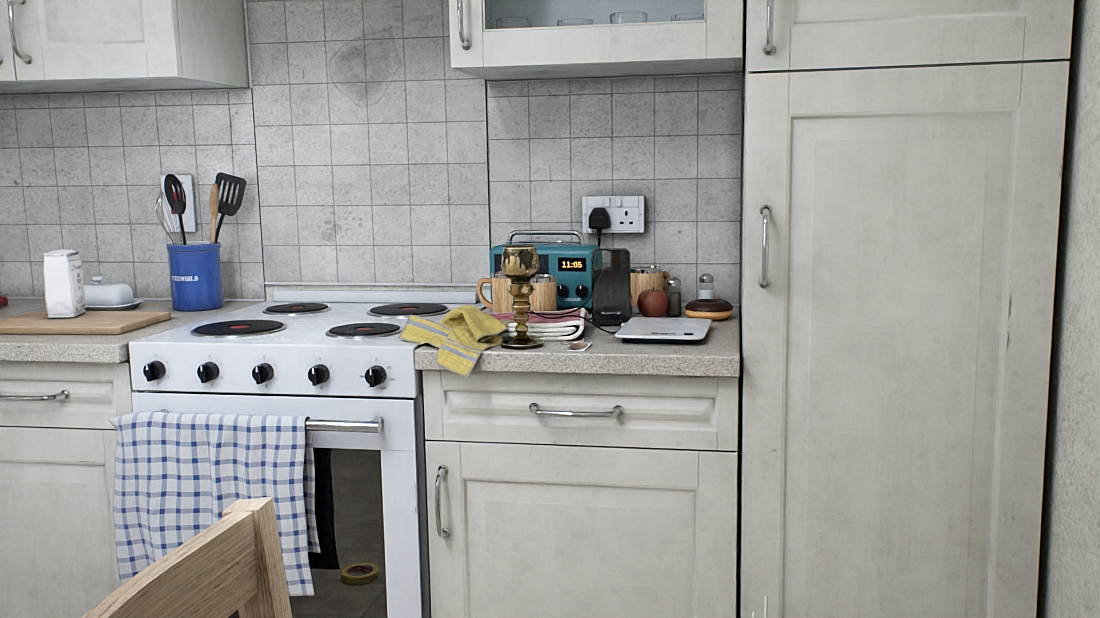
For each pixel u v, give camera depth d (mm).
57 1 2185
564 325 1898
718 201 2293
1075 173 1625
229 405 1942
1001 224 1660
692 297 2338
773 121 1694
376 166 2432
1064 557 1660
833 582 1799
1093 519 1529
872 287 1707
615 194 2335
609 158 2324
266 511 898
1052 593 1721
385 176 2432
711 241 2310
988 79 1623
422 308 2300
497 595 1926
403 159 2417
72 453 2051
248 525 874
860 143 1675
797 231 1722
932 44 1631
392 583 1936
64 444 2051
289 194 2486
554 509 1877
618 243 2351
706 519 1824
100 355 1959
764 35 1676
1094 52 1550
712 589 1842
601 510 1860
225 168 2506
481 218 2404
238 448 1887
